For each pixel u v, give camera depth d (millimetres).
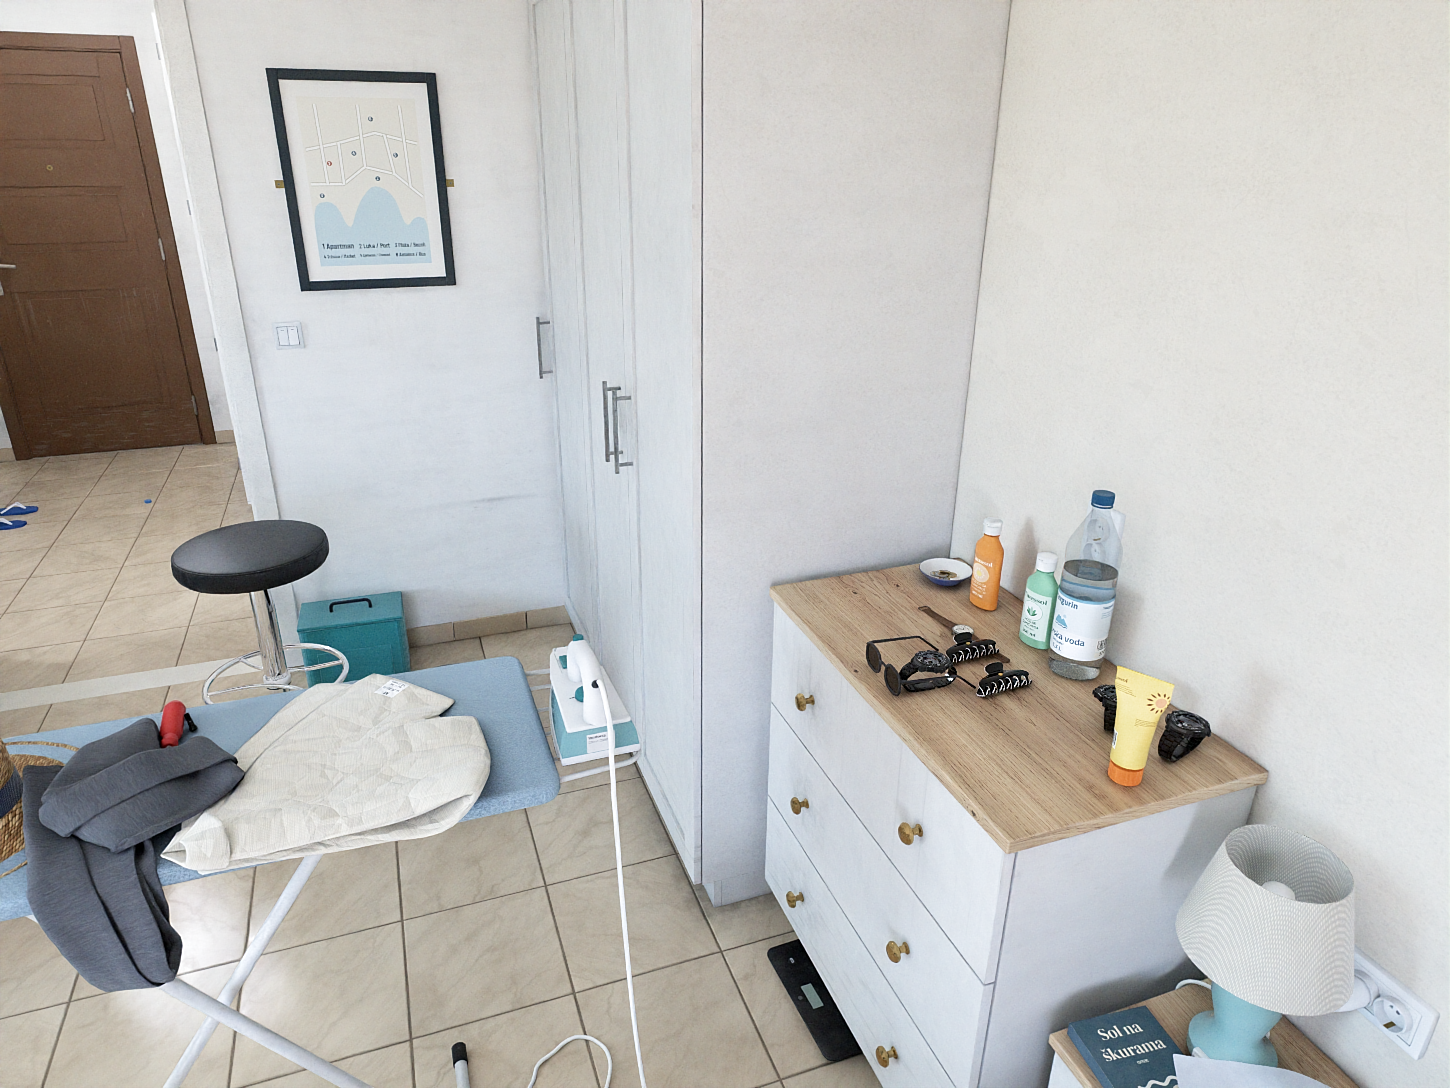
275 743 1338
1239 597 1385
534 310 3096
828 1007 1966
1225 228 1329
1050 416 1727
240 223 2722
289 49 2611
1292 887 1302
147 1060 1866
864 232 1749
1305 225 1216
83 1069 1847
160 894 1130
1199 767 1375
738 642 1990
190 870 1138
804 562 1973
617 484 2462
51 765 1275
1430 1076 1201
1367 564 1195
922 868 1468
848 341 1820
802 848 1947
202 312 5291
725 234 1660
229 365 2836
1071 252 1623
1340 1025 1315
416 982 2043
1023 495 1830
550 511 3372
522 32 2790
